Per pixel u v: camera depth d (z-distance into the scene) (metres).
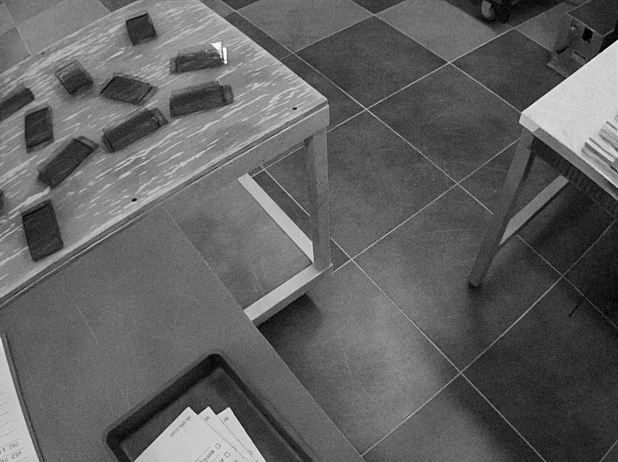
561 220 1.758
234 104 1.006
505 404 1.416
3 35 2.729
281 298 1.440
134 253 0.812
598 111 1.052
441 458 1.346
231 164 0.949
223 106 1.005
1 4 2.994
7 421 0.655
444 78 2.204
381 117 2.082
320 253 1.409
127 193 0.896
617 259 1.653
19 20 2.807
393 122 2.063
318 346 1.559
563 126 1.027
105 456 0.633
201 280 0.778
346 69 2.264
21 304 0.769
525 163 1.144
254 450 0.630
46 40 2.617
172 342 0.724
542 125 1.031
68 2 2.845
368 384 1.483
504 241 1.473
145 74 1.082
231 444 0.634
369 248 1.741
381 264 1.704
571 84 1.103
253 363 0.701
